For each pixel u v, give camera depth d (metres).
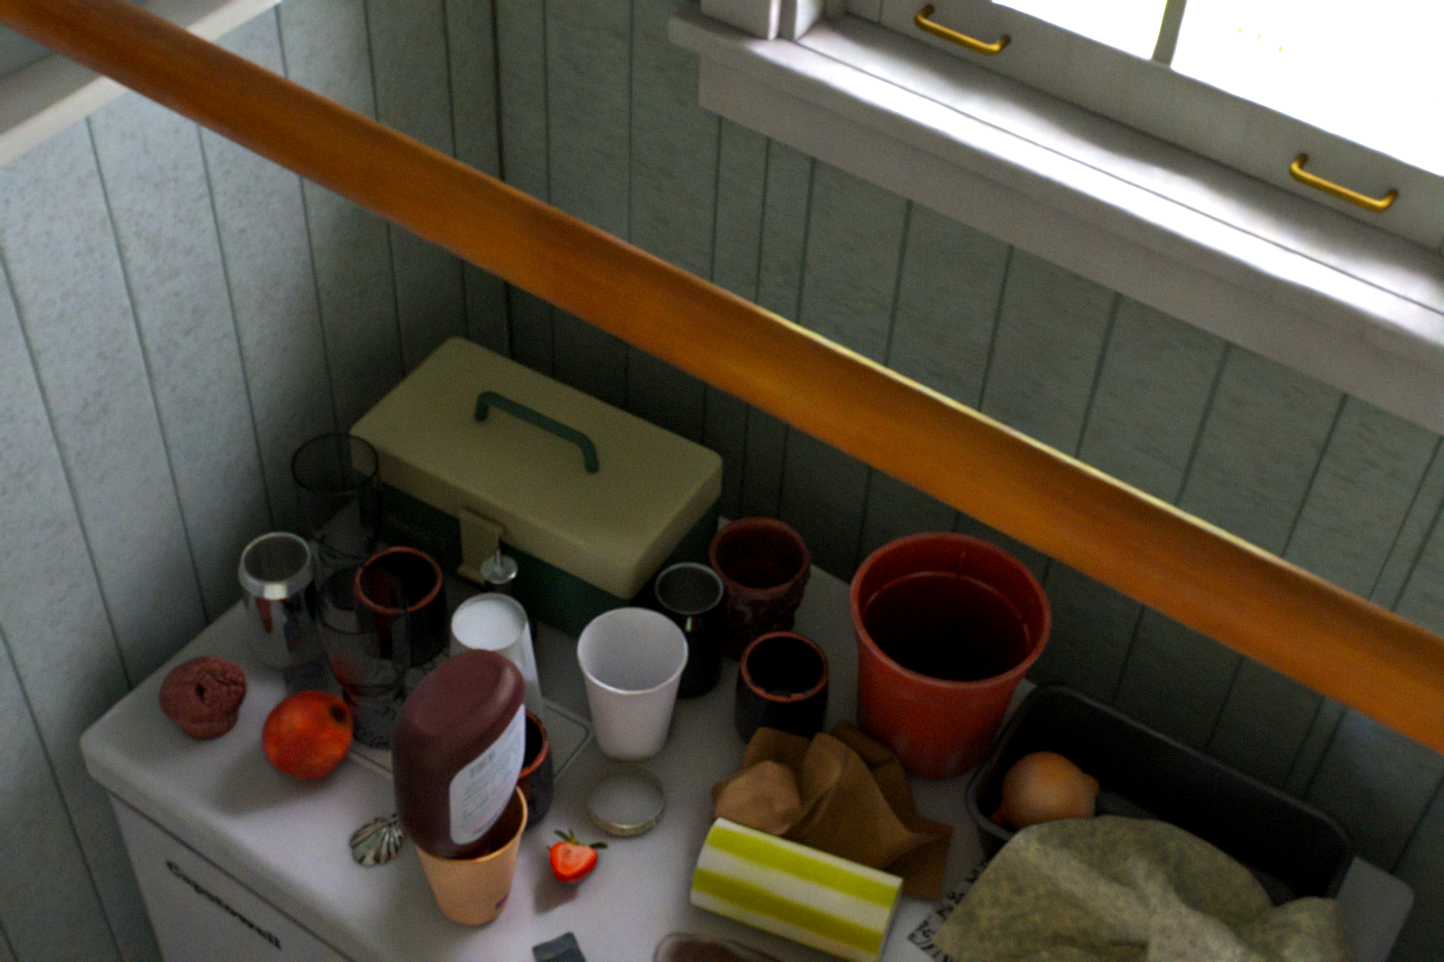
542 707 1.601
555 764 1.586
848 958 1.443
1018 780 1.516
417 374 1.715
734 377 0.646
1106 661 1.744
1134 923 1.423
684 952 1.469
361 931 1.471
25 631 1.537
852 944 1.428
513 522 1.613
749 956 1.471
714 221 1.698
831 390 0.629
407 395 1.695
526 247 0.675
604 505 1.614
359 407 1.803
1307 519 1.502
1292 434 1.460
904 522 1.792
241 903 1.593
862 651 1.520
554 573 1.630
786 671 1.622
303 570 1.574
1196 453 1.530
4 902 1.678
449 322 1.871
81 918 1.793
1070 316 1.520
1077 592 1.711
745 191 1.650
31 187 1.326
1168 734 1.534
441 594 1.608
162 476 1.596
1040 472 0.603
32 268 1.362
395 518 1.707
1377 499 1.450
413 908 1.484
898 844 1.484
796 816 1.469
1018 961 1.450
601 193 1.762
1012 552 1.729
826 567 1.905
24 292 1.366
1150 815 1.573
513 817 1.455
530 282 0.680
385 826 1.525
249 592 1.569
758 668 1.610
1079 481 0.600
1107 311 1.495
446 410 1.684
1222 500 1.543
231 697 1.559
